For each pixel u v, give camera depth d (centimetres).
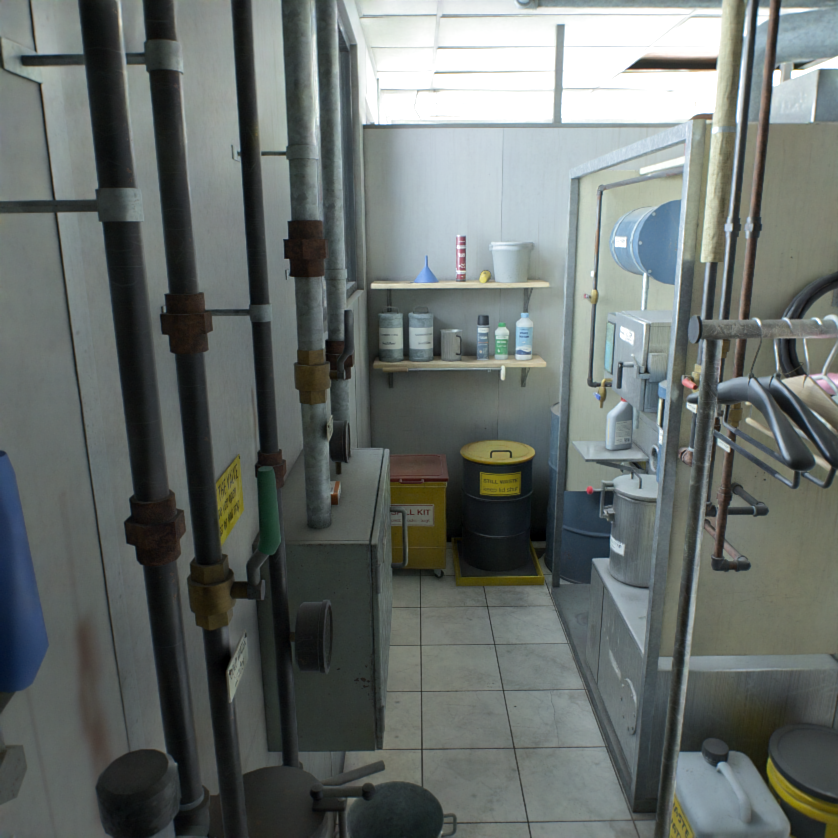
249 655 111.4
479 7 323.4
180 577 79.6
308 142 103.6
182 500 80.5
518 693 280.5
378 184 366.1
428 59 424.0
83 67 56.9
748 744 215.3
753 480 193.7
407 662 301.5
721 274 179.3
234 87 104.9
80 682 55.7
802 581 201.8
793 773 187.5
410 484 356.8
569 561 366.9
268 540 55.8
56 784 51.6
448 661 302.0
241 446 107.8
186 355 51.7
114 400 62.6
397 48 397.3
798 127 170.3
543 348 388.8
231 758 61.0
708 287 171.2
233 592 57.1
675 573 200.8
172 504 45.0
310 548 113.4
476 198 368.2
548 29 356.5
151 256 71.6
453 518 414.3
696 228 175.4
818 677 209.4
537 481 408.7
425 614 339.4
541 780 235.5
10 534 19.4
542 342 387.9
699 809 181.8
